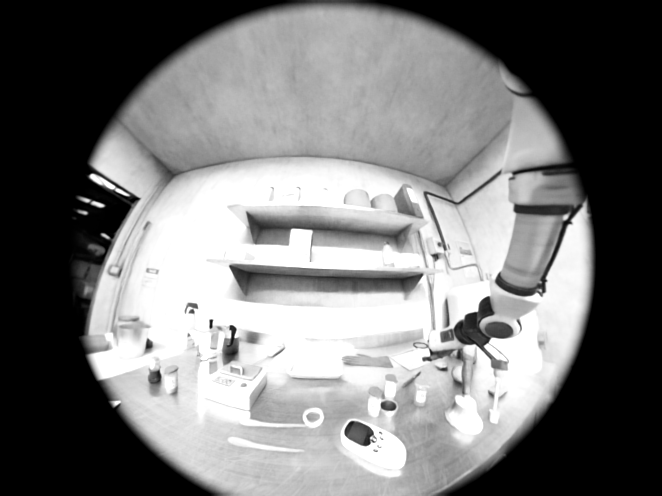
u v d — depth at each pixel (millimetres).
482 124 459
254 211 595
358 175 1034
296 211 616
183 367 216
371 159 1081
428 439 98
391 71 364
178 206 774
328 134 857
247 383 213
